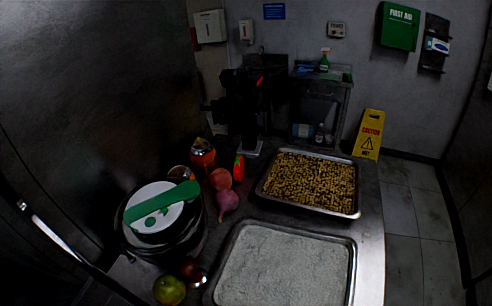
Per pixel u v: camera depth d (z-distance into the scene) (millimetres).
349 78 1384
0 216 176
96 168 439
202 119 882
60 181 345
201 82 2334
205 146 748
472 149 1024
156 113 614
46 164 307
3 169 207
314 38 1579
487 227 696
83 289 341
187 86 734
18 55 190
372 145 1713
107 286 410
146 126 585
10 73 186
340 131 1698
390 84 1541
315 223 542
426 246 1134
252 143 788
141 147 582
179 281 400
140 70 509
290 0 1423
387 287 999
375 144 1697
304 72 1538
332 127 2088
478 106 926
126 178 543
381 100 1676
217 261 481
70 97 336
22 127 241
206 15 1650
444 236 1141
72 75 325
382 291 360
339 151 2126
